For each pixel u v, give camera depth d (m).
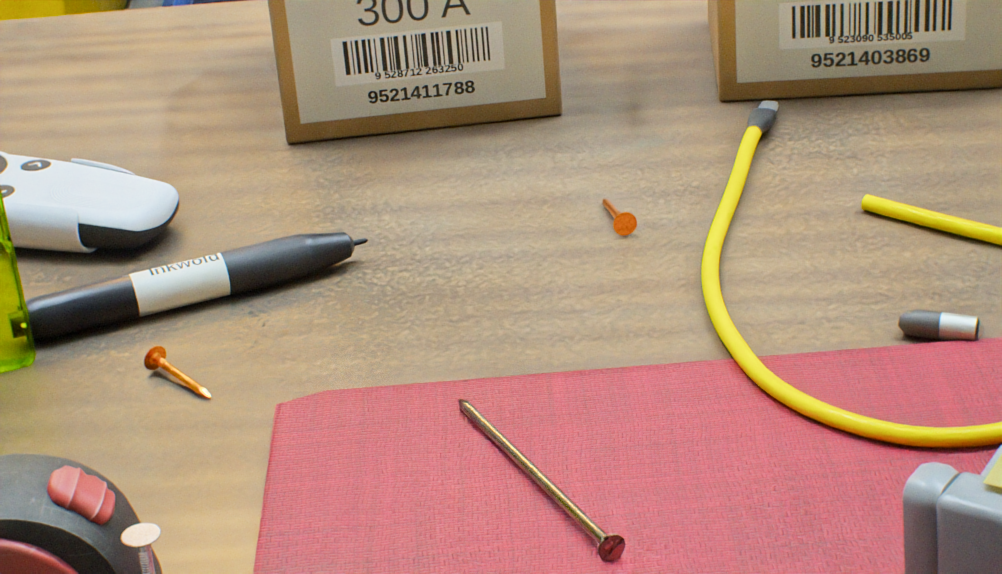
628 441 0.636
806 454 0.622
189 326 0.728
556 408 0.656
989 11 0.849
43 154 0.876
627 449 0.632
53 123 0.906
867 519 0.589
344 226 0.792
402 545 0.594
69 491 0.515
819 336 0.690
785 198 0.786
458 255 0.763
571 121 0.868
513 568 0.580
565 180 0.815
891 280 0.722
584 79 0.908
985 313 0.696
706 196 0.792
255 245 0.746
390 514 0.609
